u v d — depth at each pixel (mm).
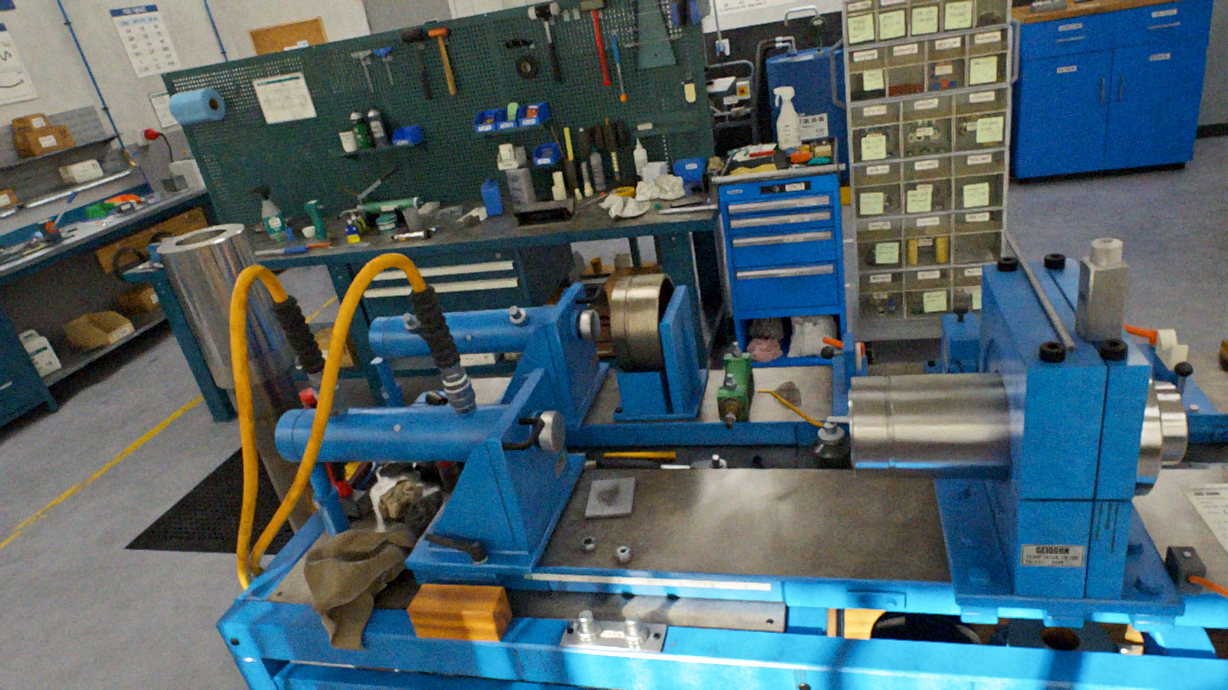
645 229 3142
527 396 1272
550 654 1176
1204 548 1048
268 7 6900
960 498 1187
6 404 4524
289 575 1443
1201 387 1371
